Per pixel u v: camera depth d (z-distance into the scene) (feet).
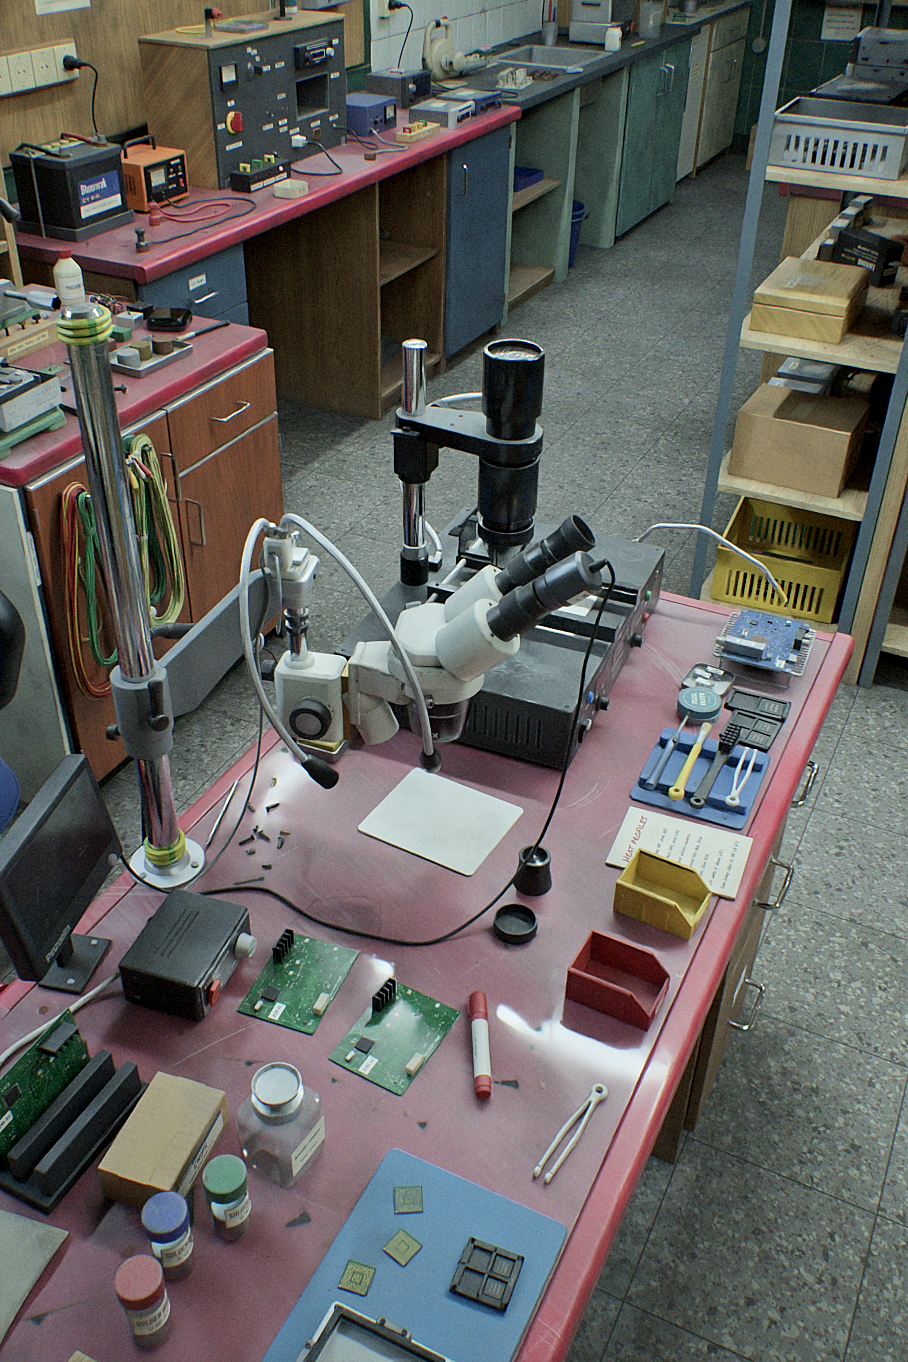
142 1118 3.417
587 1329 5.714
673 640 5.675
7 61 10.258
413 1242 3.259
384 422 14.069
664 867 4.310
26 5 10.419
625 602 5.259
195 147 11.333
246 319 11.110
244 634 3.719
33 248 9.923
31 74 10.513
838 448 9.219
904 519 9.096
